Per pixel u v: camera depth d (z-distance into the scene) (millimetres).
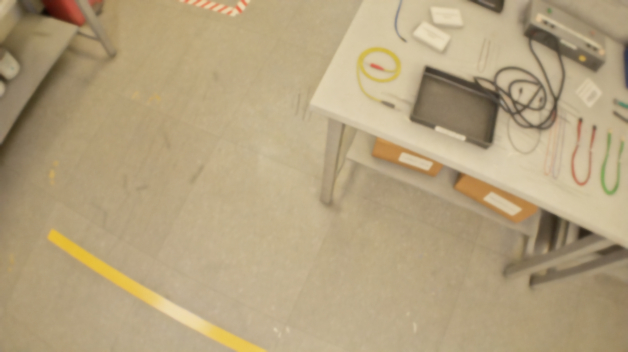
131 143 1830
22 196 1728
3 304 1529
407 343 1515
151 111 1892
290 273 1621
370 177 1771
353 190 1749
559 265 1615
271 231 1684
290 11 2116
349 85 945
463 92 939
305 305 1574
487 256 1639
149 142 1831
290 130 1852
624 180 859
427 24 1002
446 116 914
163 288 1591
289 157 1804
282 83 1943
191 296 1582
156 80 1958
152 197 1734
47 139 1842
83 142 1834
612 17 983
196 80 1954
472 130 901
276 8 2125
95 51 2040
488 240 1665
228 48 2024
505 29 1024
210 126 1860
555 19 972
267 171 1780
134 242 1659
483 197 1444
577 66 986
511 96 921
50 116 1892
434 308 1564
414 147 900
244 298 1583
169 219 1699
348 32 1004
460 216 1705
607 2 951
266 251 1653
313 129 1854
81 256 1630
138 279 1602
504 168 870
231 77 1958
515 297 1570
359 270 1625
